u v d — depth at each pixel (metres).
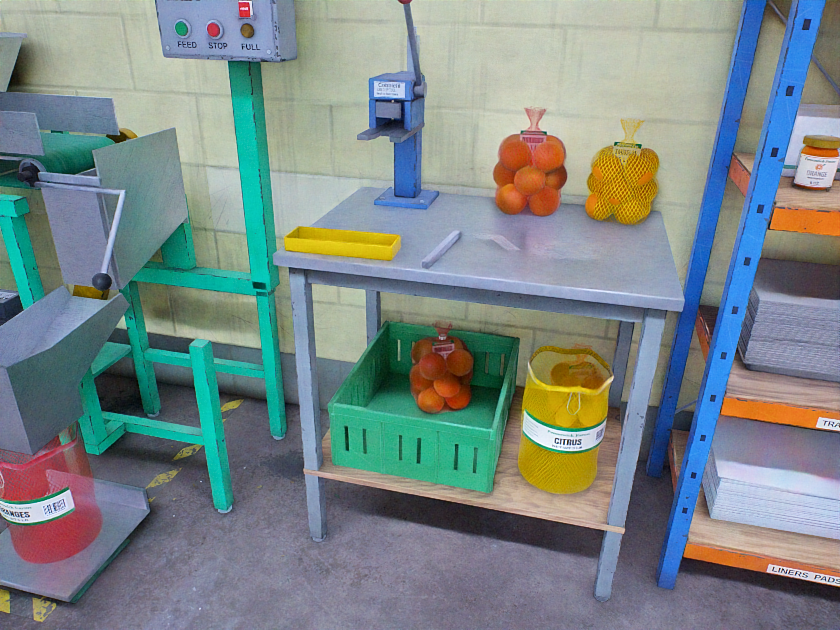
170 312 2.209
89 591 1.529
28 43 1.913
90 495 1.679
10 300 1.936
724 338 1.265
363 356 1.719
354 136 1.787
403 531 1.717
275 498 1.822
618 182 1.481
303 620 1.467
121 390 2.306
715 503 1.533
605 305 1.223
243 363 2.000
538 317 1.880
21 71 1.958
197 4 1.432
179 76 1.840
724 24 1.463
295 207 1.923
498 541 1.691
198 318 2.190
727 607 1.518
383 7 1.627
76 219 1.485
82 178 1.443
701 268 1.636
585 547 1.678
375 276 1.285
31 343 1.508
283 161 1.871
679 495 1.442
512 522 1.754
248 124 1.634
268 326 1.884
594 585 1.547
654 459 1.903
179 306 2.188
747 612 1.506
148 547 1.653
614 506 1.402
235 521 1.740
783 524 1.517
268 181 1.736
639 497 1.851
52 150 1.563
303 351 1.433
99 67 1.889
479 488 1.514
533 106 1.638
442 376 1.712
